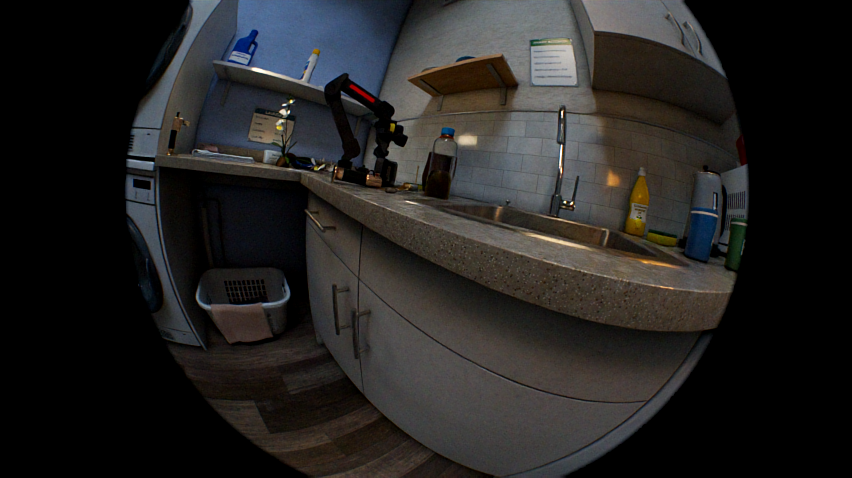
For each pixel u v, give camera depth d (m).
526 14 0.677
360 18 1.073
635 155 0.423
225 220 0.667
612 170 0.487
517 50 0.729
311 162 0.894
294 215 1.078
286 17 0.631
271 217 0.942
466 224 0.226
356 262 0.362
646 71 0.260
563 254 0.143
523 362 0.146
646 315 0.059
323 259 0.497
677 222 0.282
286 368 0.412
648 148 0.383
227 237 0.676
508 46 0.758
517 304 0.166
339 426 0.241
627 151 0.445
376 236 0.319
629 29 0.185
